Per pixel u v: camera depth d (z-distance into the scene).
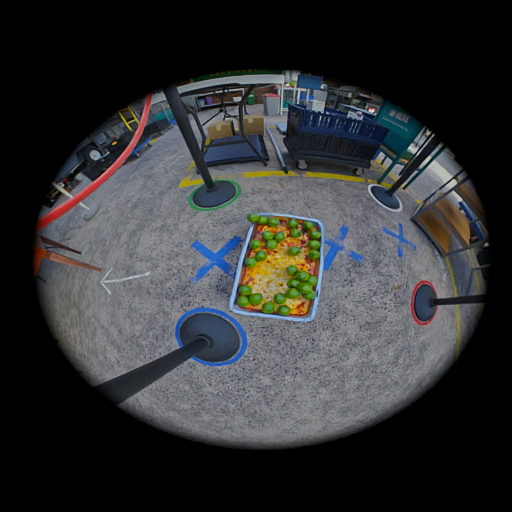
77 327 0.516
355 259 0.665
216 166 0.963
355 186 0.858
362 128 0.455
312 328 0.564
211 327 0.544
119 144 0.917
